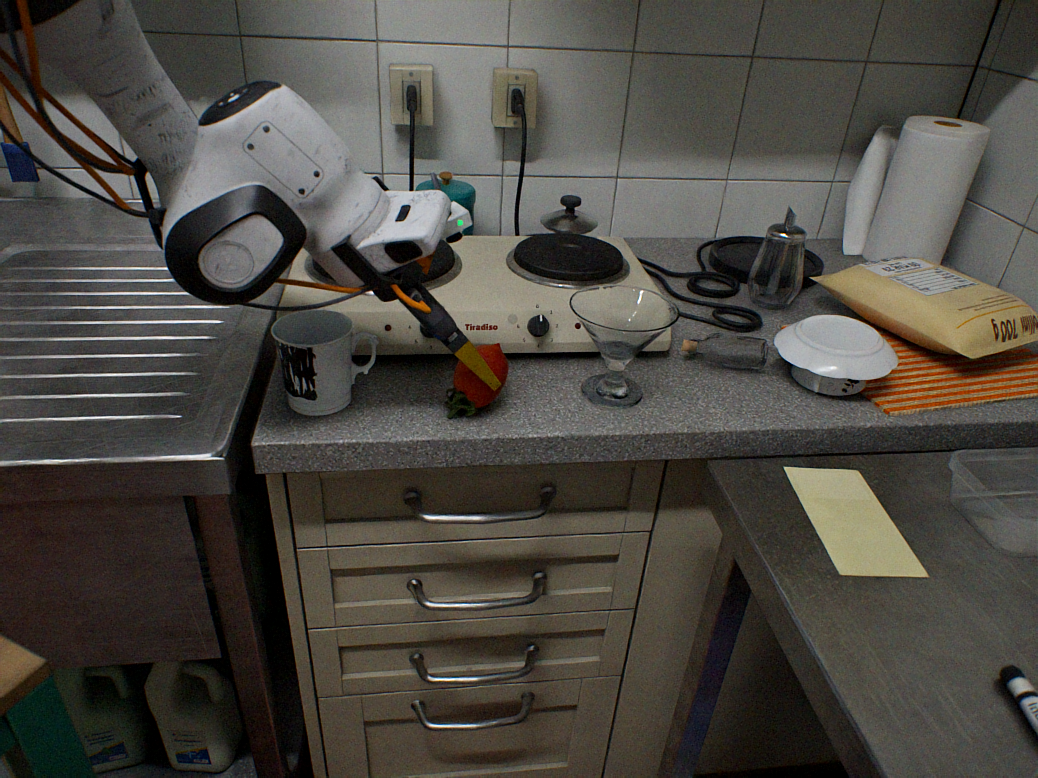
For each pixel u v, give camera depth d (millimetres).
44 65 1074
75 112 1112
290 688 1295
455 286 932
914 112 1274
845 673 565
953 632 605
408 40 1117
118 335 928
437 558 909
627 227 1321
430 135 1194
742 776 1396
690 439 806
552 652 1044
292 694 1285
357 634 963
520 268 977
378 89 1150
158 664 1051
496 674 981
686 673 956
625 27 1144
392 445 761
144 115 620
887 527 711
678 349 960
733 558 808
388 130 1182
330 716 1046
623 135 1234
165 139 639
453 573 937
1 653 496
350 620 948
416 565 922
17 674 483
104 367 861
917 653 585
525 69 1145
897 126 1224
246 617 869
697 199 1309
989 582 656
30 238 1165
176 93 628
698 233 1344
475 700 1068
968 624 613
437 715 1075
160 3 1052
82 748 546
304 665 982
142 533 764
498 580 954
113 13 517
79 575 783
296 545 870
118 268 1098
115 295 1023
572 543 924
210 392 820
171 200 620
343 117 1163
